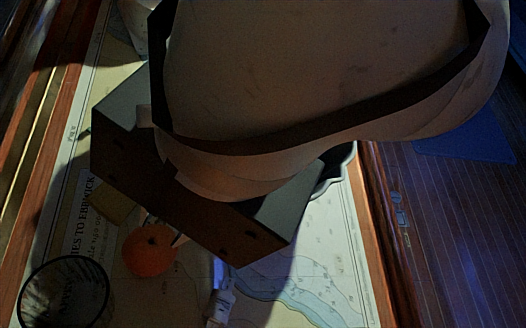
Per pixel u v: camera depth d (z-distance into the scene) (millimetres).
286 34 76
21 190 405
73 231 398
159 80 126
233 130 106
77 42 539
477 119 2117
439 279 1467
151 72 122
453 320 1388
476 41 92
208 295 402
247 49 82
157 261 364
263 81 85
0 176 406
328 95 88
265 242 178
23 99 465
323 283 447
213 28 87
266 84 86
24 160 423
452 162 1862
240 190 143
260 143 103
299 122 98
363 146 576
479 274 1537
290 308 420
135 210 429
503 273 1576
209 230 199
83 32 552
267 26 77
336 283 452
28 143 434
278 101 89
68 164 436
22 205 397
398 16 79
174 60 112
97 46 545
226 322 371
